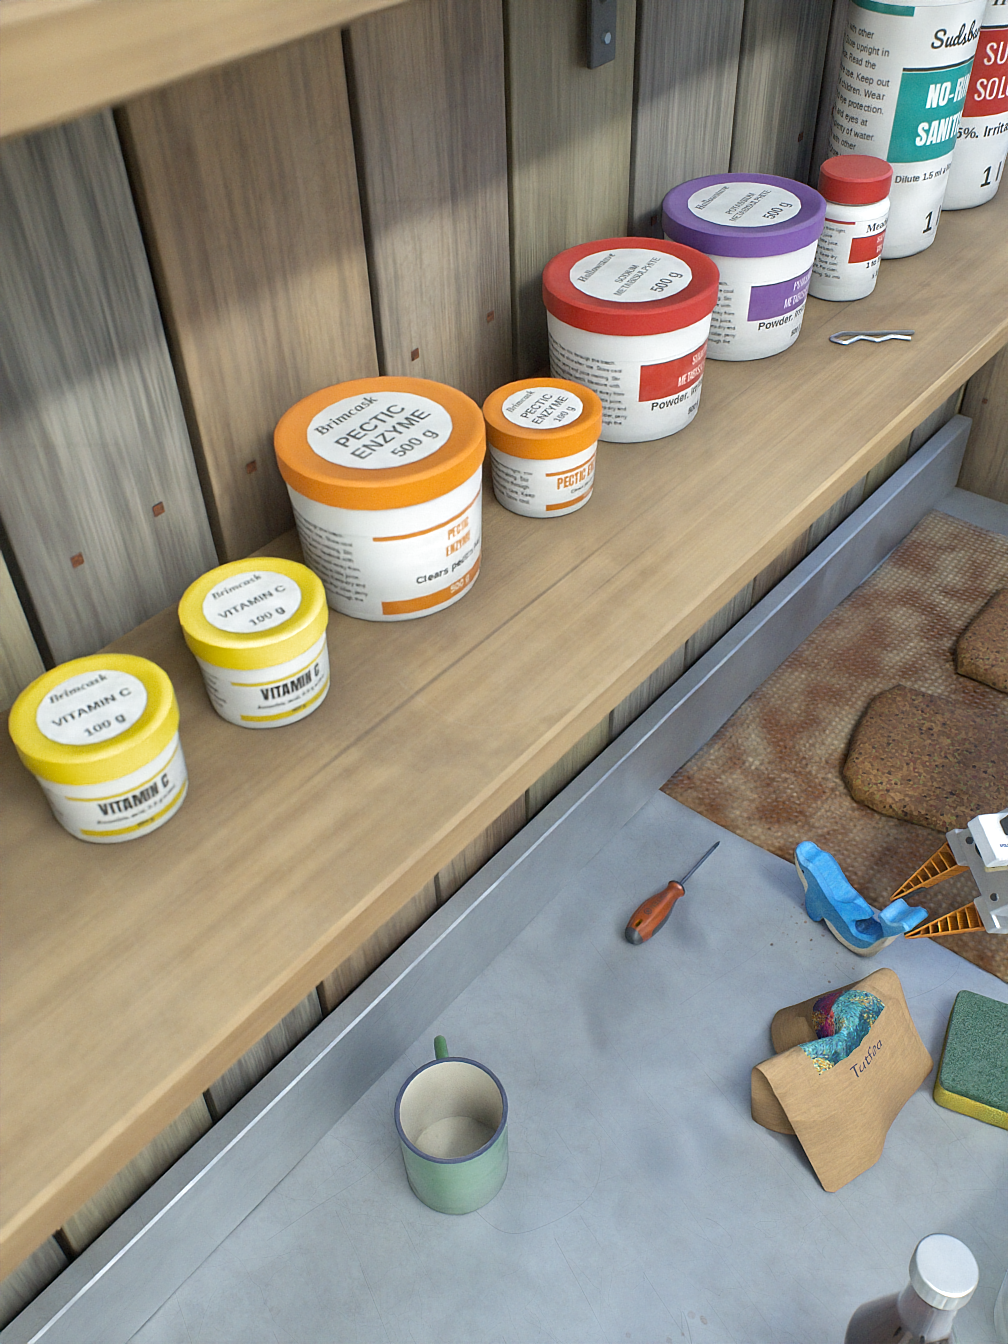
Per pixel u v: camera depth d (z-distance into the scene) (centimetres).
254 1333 88.9
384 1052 101.7
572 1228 93.5
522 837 108.8
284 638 54.6
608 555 67.6
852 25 86.0
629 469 73.8
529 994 108.6
